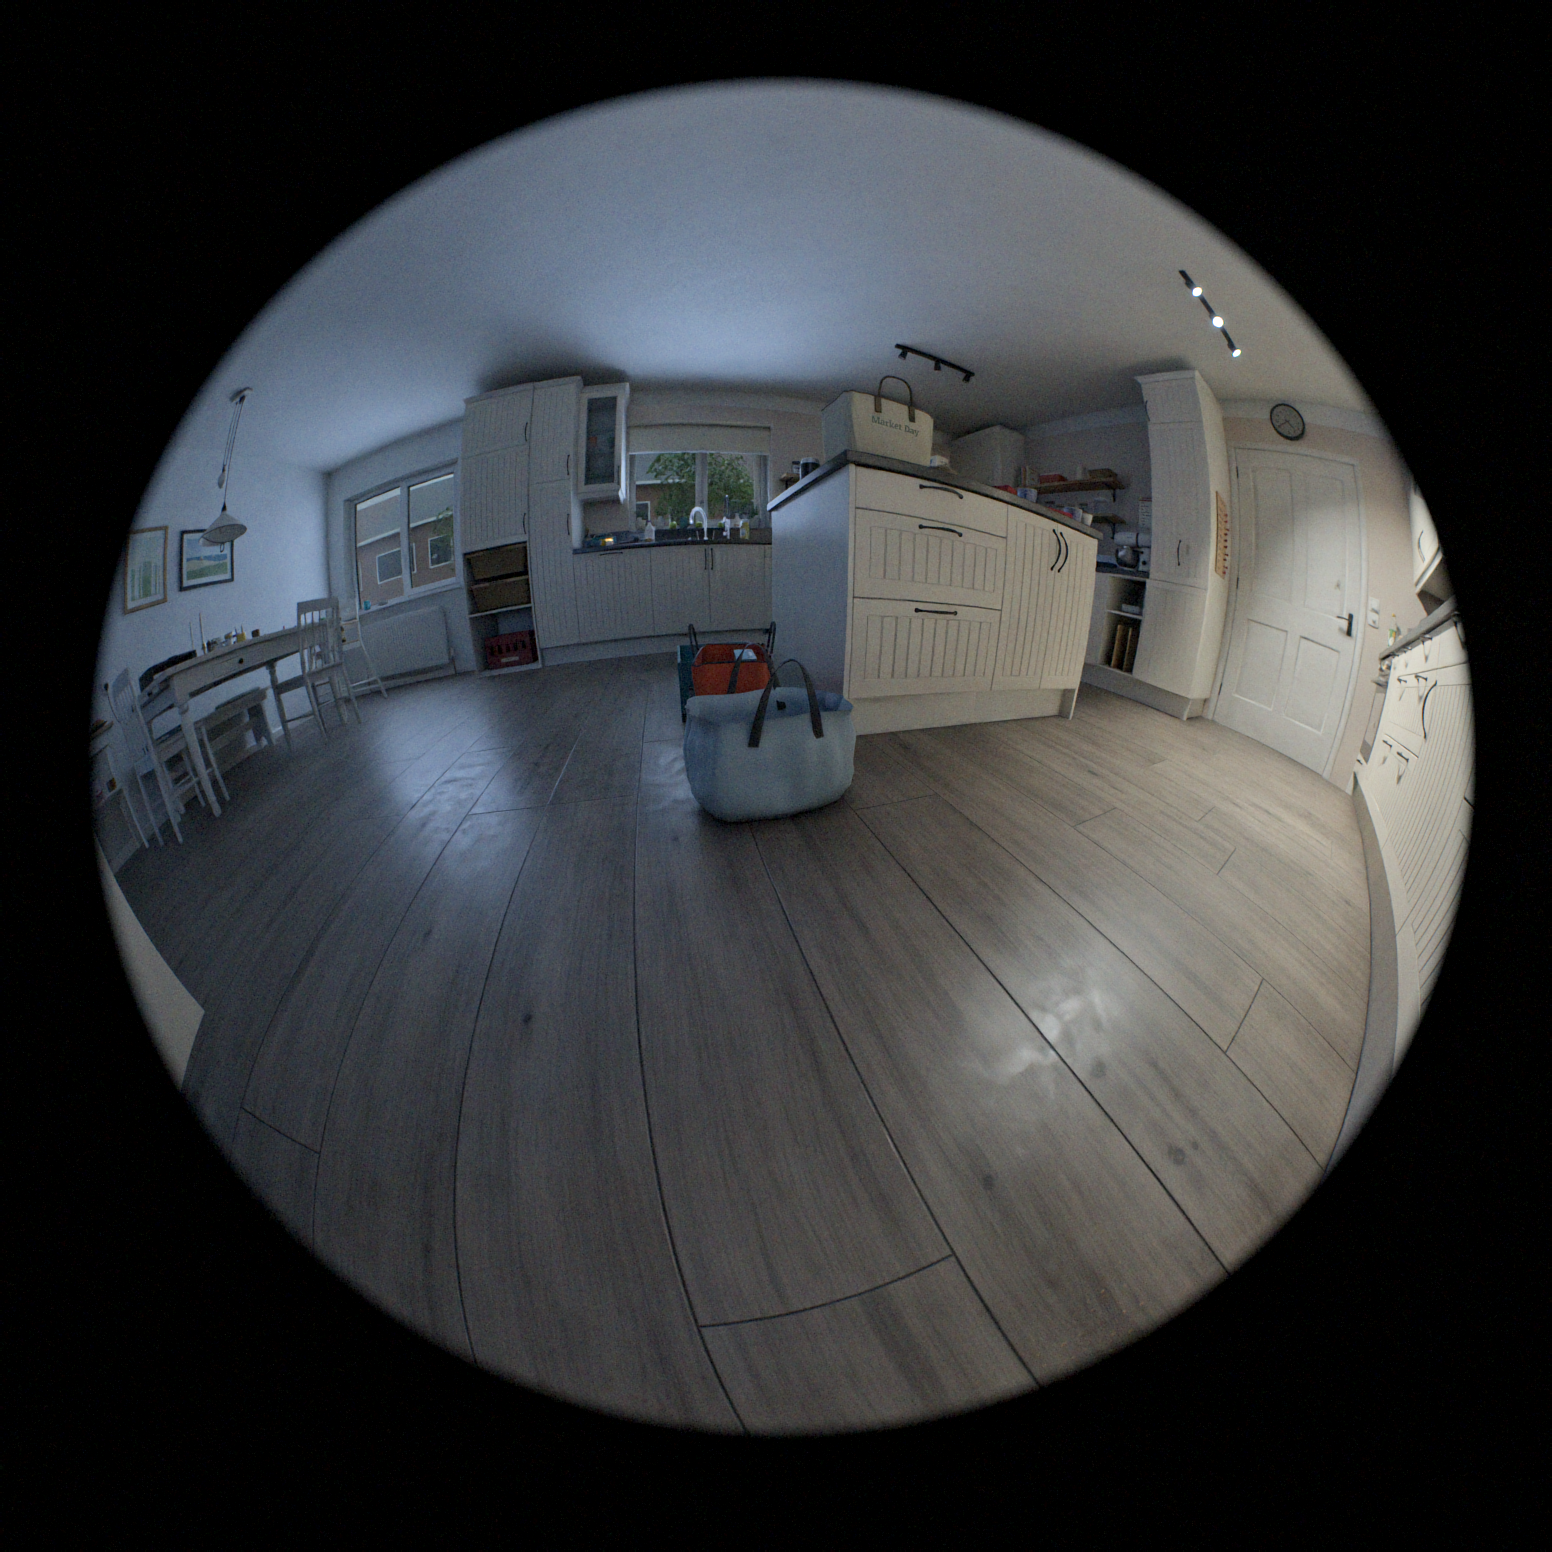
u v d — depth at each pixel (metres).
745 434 2.877
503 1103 0.269
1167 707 1.837
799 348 1.930
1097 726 1.507
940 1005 0.436
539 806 0.892
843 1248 0.167
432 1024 0.332
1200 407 0.811
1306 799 0.743
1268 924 0.368
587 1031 0.391
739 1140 0.284
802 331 1.698
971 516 1.050
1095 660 2.312
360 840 0.666
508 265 0.543
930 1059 0.366
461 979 0.416
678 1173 0.242
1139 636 1.911
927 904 0.617
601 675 2.331
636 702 1.732
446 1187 0.141
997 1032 0.384
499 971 0.448
